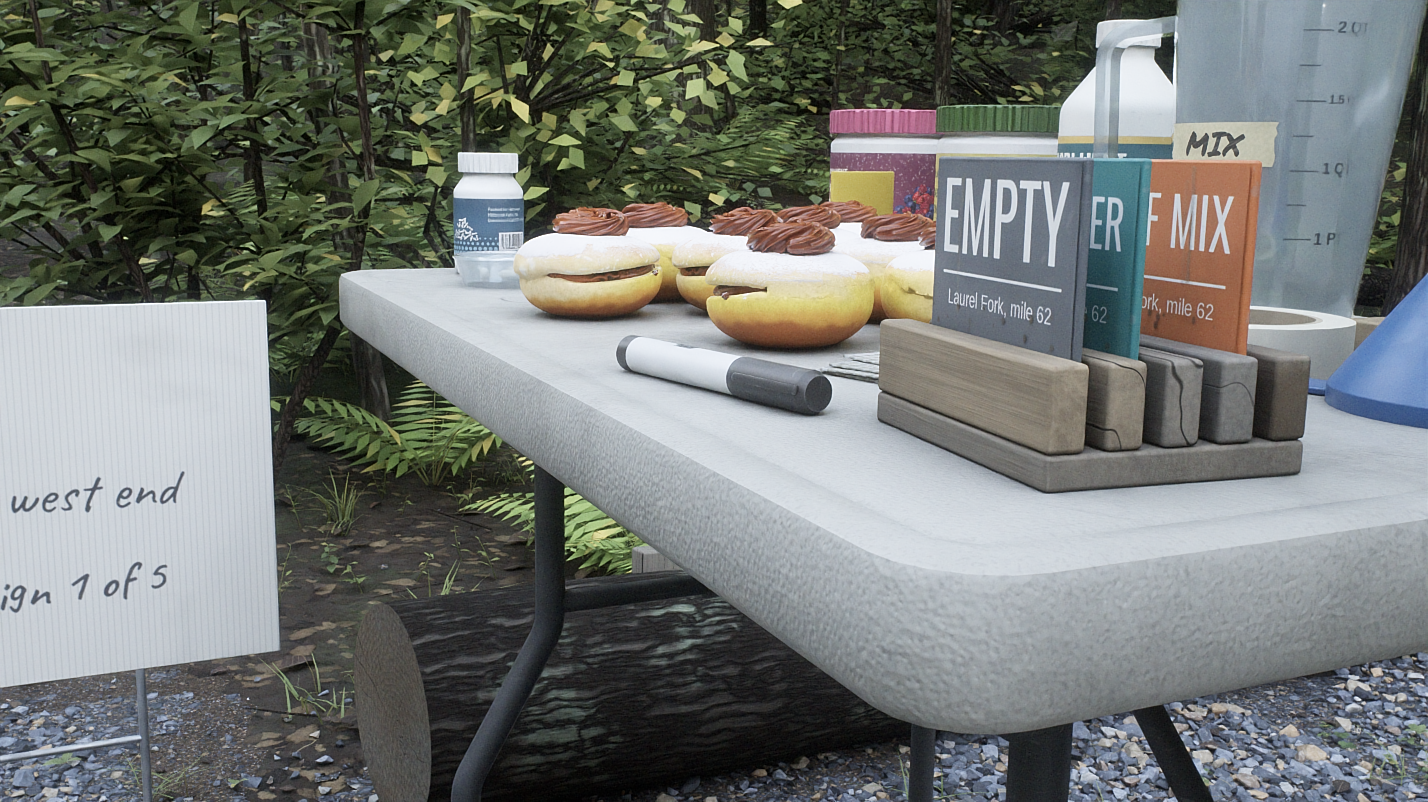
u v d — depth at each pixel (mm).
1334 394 560
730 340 738
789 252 690
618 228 824
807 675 1757
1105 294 433
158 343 1050
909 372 488
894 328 498
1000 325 455
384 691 1701
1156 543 356
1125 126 946
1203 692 366
